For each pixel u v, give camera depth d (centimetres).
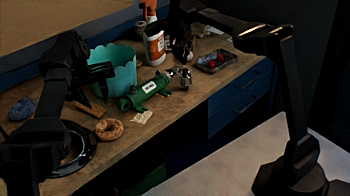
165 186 84.4
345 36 129.2
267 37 62.0
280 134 97.0
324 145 91.9
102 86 79.6
